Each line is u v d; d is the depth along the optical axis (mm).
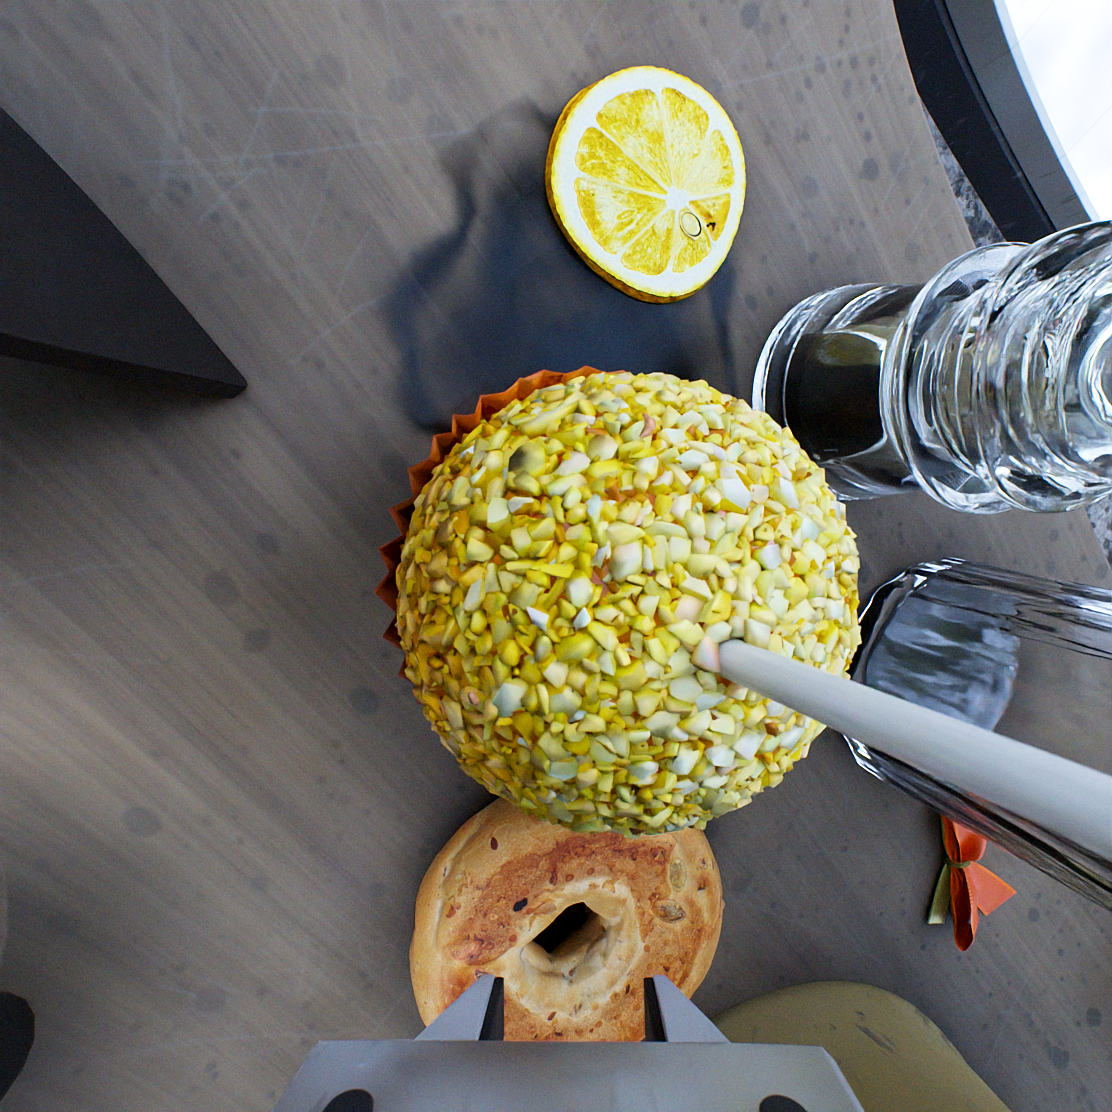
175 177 142
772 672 86
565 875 166
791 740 109
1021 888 267
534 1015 172
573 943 188
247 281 149
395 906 184
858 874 238
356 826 177
